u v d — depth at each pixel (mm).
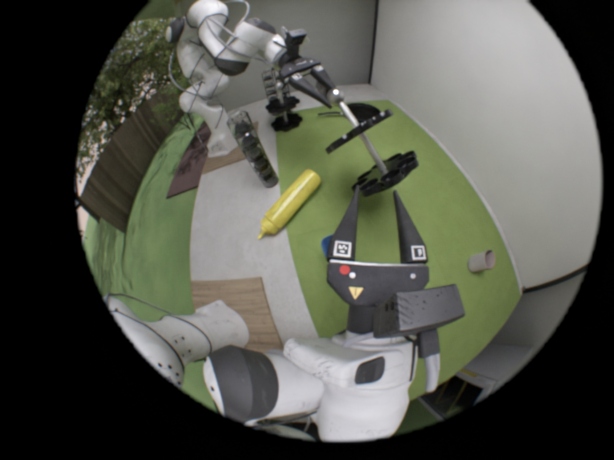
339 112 785
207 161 594
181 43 163
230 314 228
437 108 650
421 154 641
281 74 282
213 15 121
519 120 241
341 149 643
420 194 513
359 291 120
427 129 778
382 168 342
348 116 316
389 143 676
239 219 445
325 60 1120
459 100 496
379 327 56
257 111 894
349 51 1088
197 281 277
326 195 509
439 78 545
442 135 686
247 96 1154
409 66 694
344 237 170
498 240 369
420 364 156
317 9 664
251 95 1164
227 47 193
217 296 267
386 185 274
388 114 253
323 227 443
